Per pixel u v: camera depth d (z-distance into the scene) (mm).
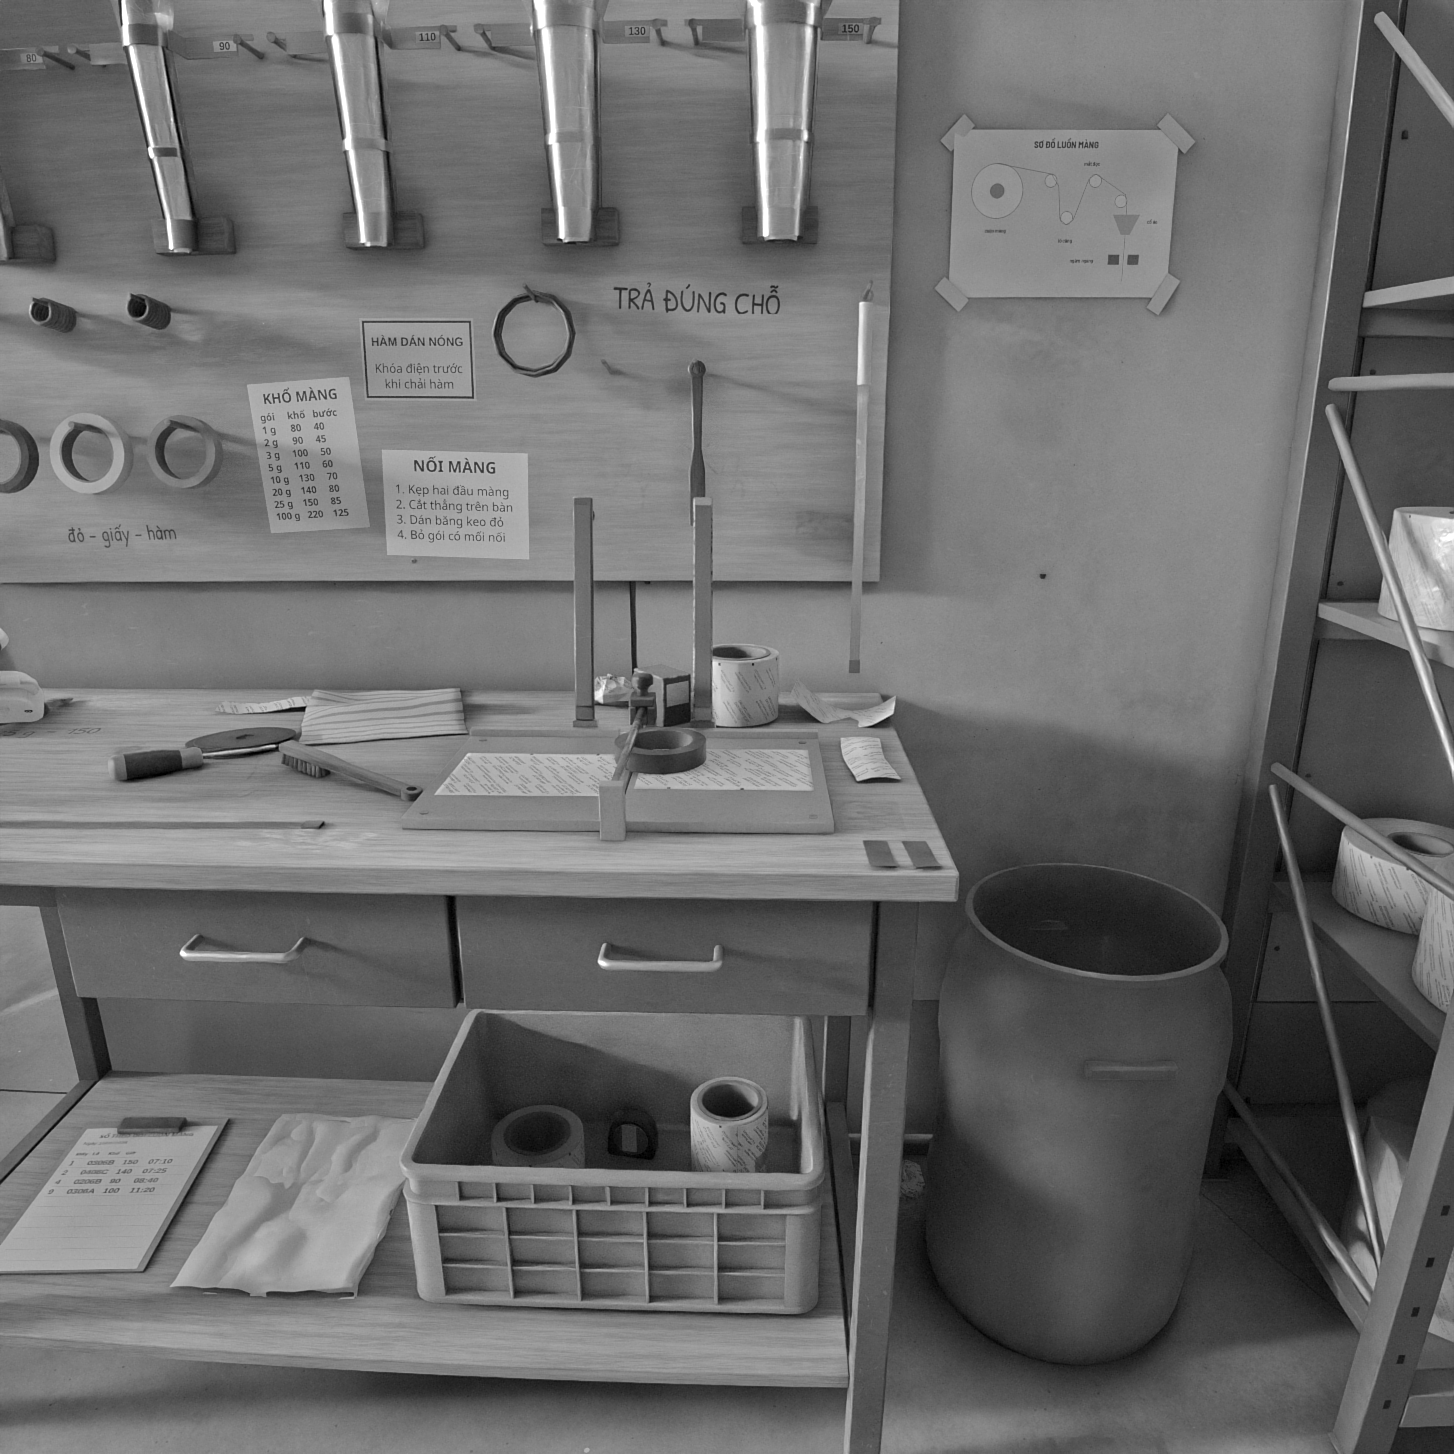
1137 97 1315
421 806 1081
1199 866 1629
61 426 1415
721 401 1429
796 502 1466
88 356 1436
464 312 1405
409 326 1412
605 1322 1275
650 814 1059
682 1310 1275
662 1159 1538
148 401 1452
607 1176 1219
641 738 1246
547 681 1574
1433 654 1202
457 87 1322
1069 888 1547
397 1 1294
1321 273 1350
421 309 1405
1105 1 1284
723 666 1363
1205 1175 1747
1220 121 1320
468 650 1564
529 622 1548
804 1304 1270
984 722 1571
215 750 1259
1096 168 1341
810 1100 1356
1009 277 1385
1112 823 1612
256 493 1486
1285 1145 1647
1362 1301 1342
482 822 1048
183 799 1134
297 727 1395
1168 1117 1261
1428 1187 1114
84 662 1589
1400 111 1307
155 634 1572
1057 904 1571
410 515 1488
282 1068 1796
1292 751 1522
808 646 1545
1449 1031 1089
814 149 1332
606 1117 1608
